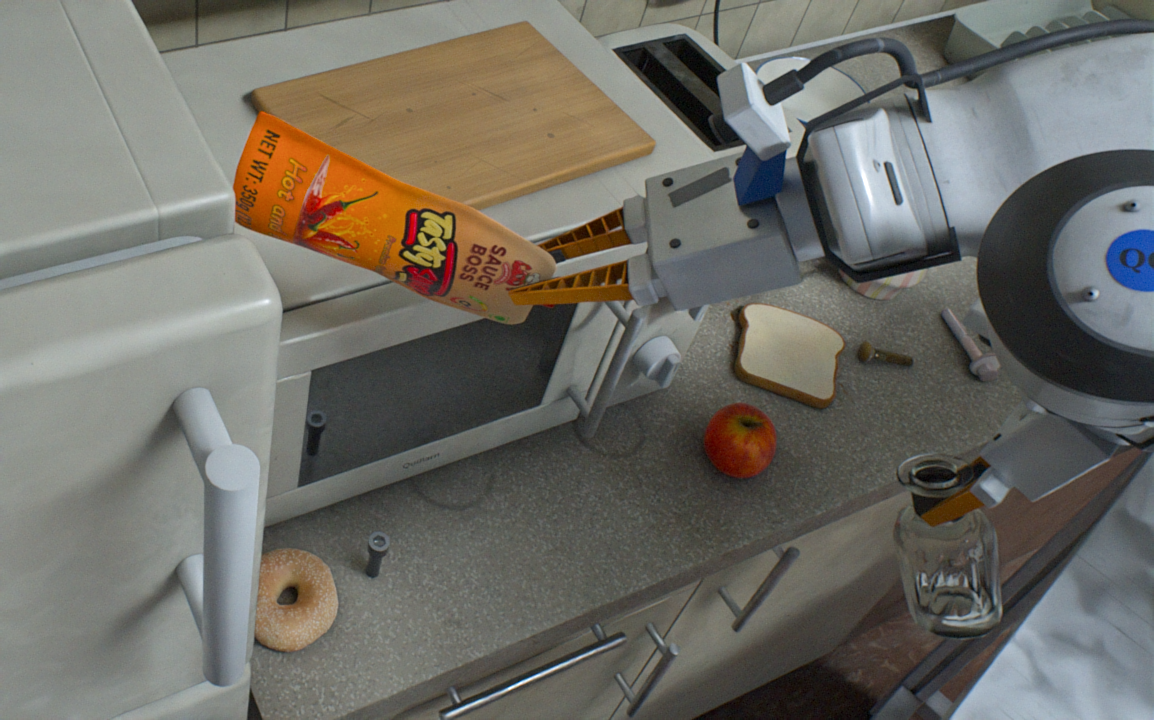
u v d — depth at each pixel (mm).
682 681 1457
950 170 523
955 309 1249
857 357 1185
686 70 1209
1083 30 530
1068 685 1025
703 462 1070
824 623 1580
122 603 582
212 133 945
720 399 1128
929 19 1691
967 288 1275
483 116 968
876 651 1915
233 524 448
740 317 1203
